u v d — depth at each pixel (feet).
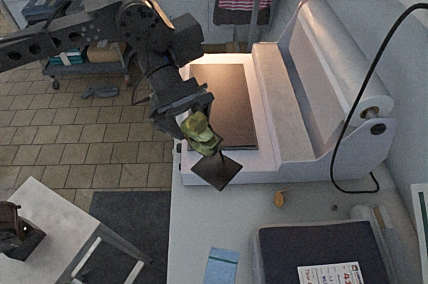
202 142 1.314
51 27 0.954
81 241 2.210
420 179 2.051
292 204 2.236
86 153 5.980
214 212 2.187
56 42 1.059
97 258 4.582
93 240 2.336
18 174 5.609
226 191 2.303
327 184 2.355
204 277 1.877
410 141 2.164
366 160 2.017
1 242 1.763
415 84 2.071
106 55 6.707
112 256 4.612
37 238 2.095
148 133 6.355
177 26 1.223
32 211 2.357
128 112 6.761
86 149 6.047
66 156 5.921
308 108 2.821
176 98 1.259
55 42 1.060
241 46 7.184
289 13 5.210
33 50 1.030
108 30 1.046
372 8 2.569
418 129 2.064
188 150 2.204
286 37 2.873
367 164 2.083
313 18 2.215
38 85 7.391
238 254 1.979
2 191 5.347
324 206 2.226
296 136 2.143
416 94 2.067
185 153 2.204
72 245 2.186
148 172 5.709
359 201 2.255
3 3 4.993
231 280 1.867
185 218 2.152
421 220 1.388
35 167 5.728
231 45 7.203
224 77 2.738
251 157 2.190
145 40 1.090
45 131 6.355
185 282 1.861
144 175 5.663
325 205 2.232
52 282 2.000
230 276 1.883
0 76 7.668
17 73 7.742
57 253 2.140
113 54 6.695
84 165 5.786
